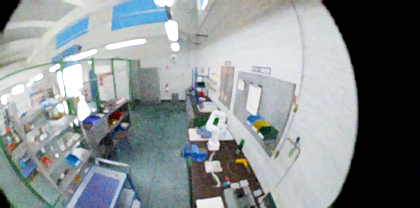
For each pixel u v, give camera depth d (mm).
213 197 727
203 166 1076
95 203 571
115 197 677
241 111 1316
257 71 928
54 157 892
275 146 645
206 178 928
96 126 1805
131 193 1022
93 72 2088
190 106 2369
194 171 1023
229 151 1249
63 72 1237
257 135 748
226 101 1836
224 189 782
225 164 1064
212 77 2704
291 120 469
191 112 2072
